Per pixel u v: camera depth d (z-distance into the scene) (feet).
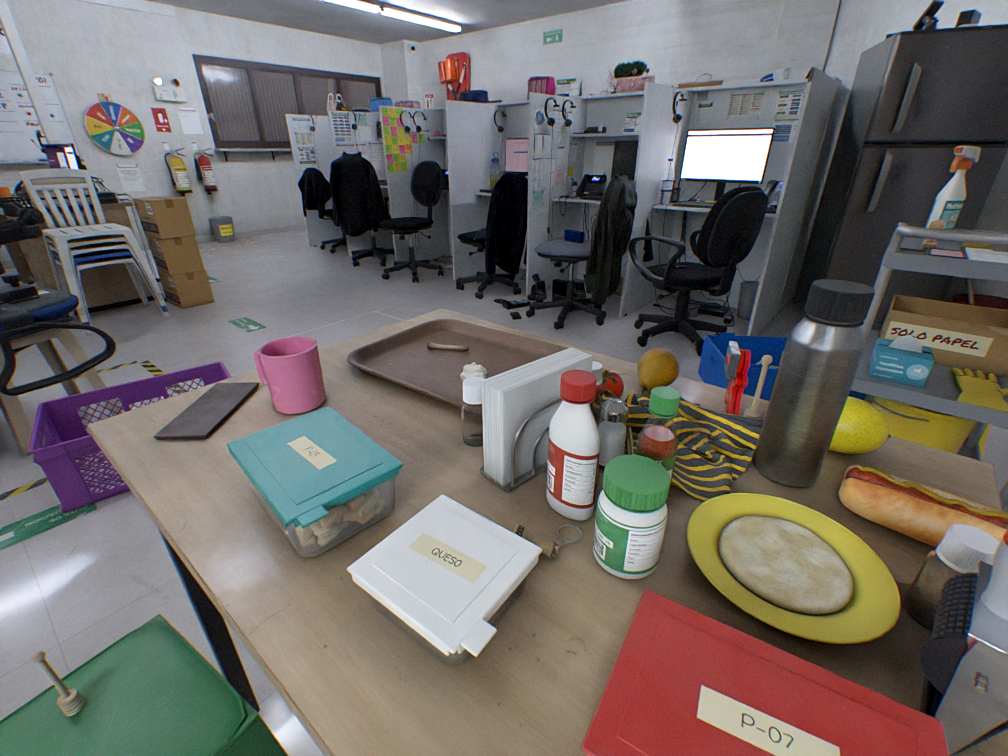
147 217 10.857
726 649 0.982
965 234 3.358
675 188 10.937
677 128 10.364
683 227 11.503
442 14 18.123
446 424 2.193
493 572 1.242
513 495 1.743
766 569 1.354
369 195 14.400
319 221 18.764
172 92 17.473
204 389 2.519
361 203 14.475
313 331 10.159
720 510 1.585
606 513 1.350
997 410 3.720
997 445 6.214
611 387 2.283
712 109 10.377
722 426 2.070
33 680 3.499
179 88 17.588
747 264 10.995
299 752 3.077
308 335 9.943
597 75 18.040
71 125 15.852
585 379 1.444
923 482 1.804
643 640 1.004
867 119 8.770
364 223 14.820
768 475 1.806
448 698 1.101
